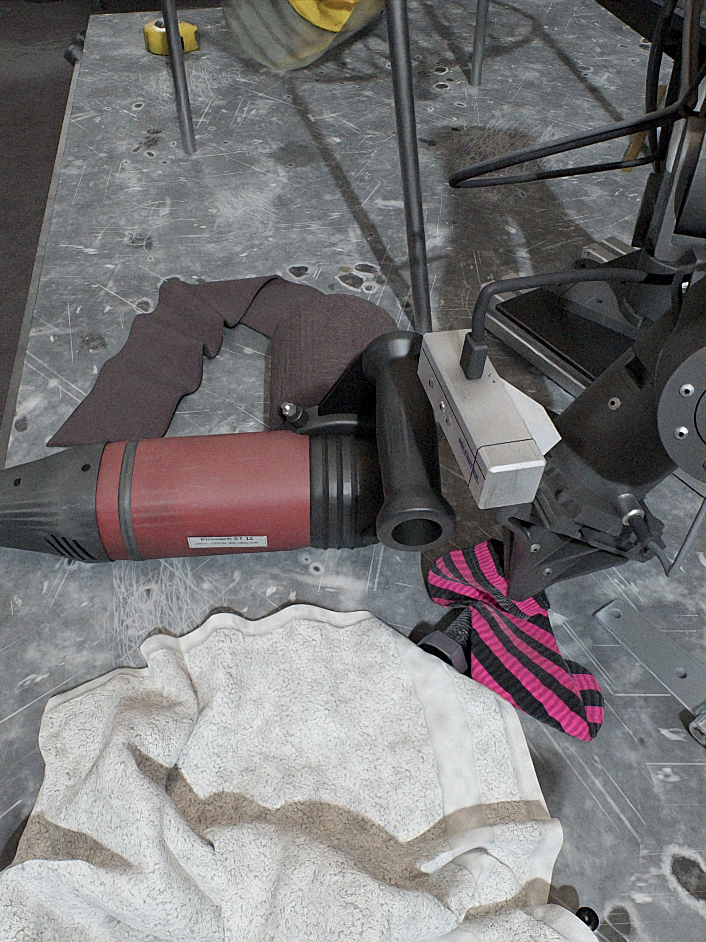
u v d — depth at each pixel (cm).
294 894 35.1
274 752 44.9
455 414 34.2
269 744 45.2
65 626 51.6
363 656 48.7
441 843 40.0
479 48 114.6
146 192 94.5
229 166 99.4
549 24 138.7
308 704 45.7
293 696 46.4
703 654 49.9
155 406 65.2
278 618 50.4
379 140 104.7
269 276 77.9
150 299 78.4
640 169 98.4
